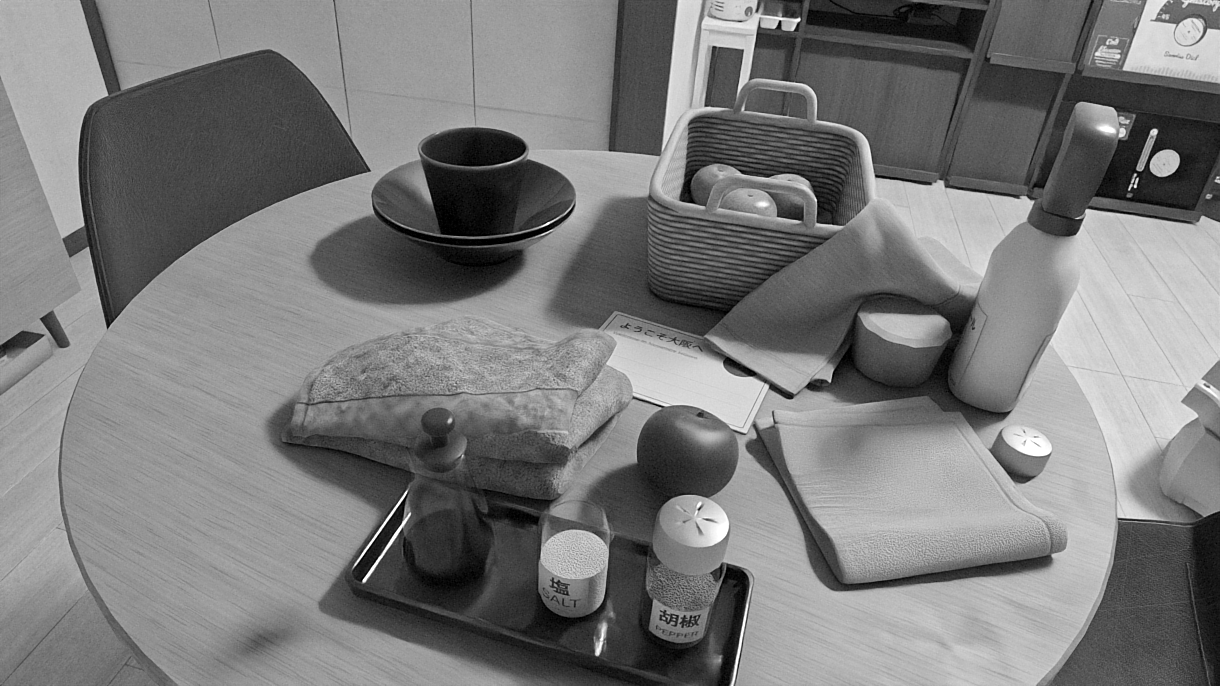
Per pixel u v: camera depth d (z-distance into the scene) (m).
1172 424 1.758
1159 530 0.784
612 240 0.783
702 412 0.487
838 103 2.810
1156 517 1.514
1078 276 0.536
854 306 0.630
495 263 0.727
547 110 1.875
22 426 1.543
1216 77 2.446
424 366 0.498
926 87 2.725
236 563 0.440
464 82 1.882
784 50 2.774
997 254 0.555
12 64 1.817
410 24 1.830
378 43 1.874
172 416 0.536
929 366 0.601
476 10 1.776
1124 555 0.783
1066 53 2.524
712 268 0.656
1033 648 0.423
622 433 0.548
